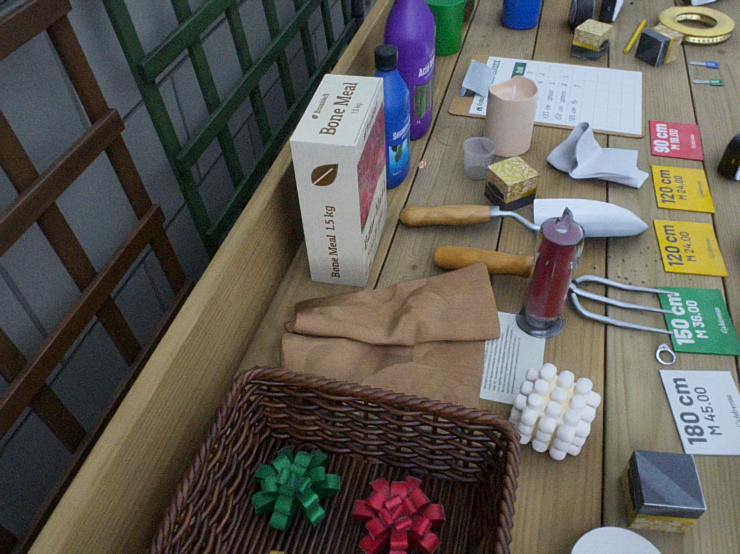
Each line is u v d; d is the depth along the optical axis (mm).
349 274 766
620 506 569
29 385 693
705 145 956
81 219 878
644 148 958
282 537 555
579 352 693
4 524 824
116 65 896
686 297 739
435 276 768
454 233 841
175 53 917
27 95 746
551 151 963
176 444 584
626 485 568
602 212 829
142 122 979
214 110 1057
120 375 1034
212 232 1072
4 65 706
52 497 748
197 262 1229
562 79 1109
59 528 446
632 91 1070
